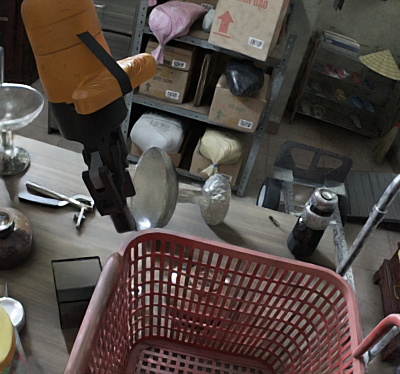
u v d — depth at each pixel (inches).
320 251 33.46
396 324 13.20
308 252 31.69
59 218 29.89
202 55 102.92
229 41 75.61
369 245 96.53
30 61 115.02
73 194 32.24
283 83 117.75
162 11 73.98
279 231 34.33
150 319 22.86
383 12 117.55
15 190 30.95
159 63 84.72
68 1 12.61
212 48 79.90
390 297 75.90
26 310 23.19
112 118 15.46
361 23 121.62
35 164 33.93
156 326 23.29
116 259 12.40
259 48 74.57
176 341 23.91
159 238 19.96
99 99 13.02
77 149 100.50
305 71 135.78
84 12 13.23
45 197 31.21
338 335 18.73
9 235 24.77
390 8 116.12
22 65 111.29
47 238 28.11
